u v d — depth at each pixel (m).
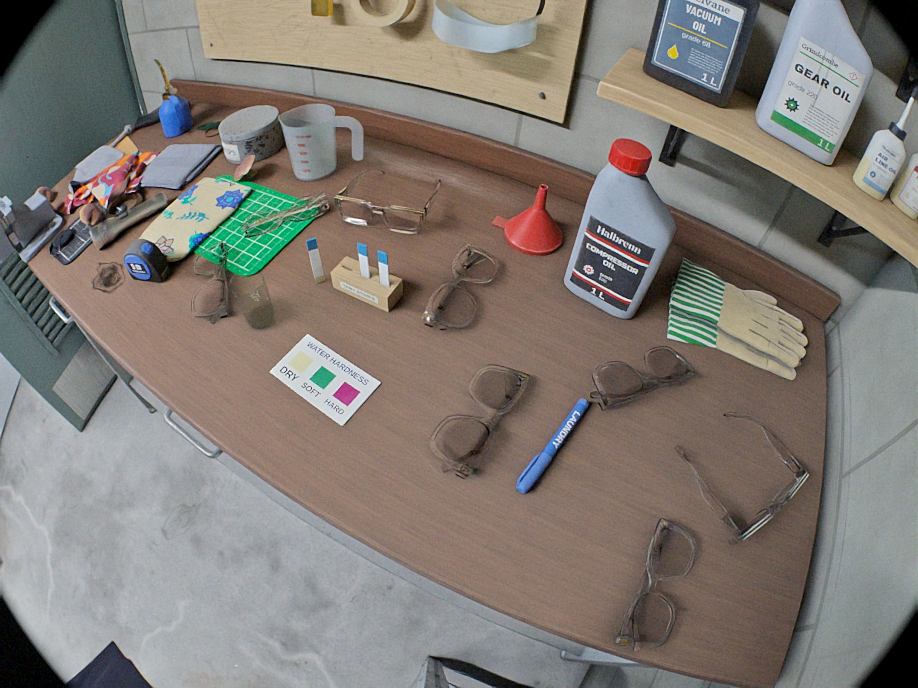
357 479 0.483
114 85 1.015
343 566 1.215
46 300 1.056
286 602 1.127
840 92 0.333
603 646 0.386
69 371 1.230
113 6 0.831
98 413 1.397
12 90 0.648
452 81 0.709
